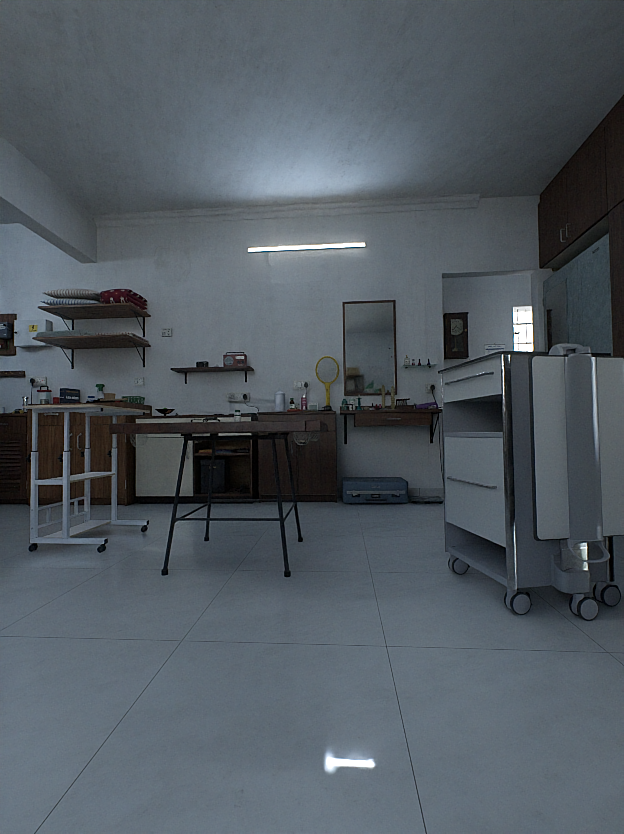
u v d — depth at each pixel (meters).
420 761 0.734
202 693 0.933
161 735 0.805
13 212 3.072
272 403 3.812
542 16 2.100
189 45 2.230
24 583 1.647
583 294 3.038
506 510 1.308
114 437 2.525
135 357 3.927
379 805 0.649
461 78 2.459
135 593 1.527
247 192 3.589
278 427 1.550
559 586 1.281
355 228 3.802
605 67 2.400
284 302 3.832
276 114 2.717
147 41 2.205
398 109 2.688
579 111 2.727
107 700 0.913
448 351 4.686
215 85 2.486
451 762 0.731
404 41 2.222
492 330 4.773
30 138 2.911
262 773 0.712
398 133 2.904
